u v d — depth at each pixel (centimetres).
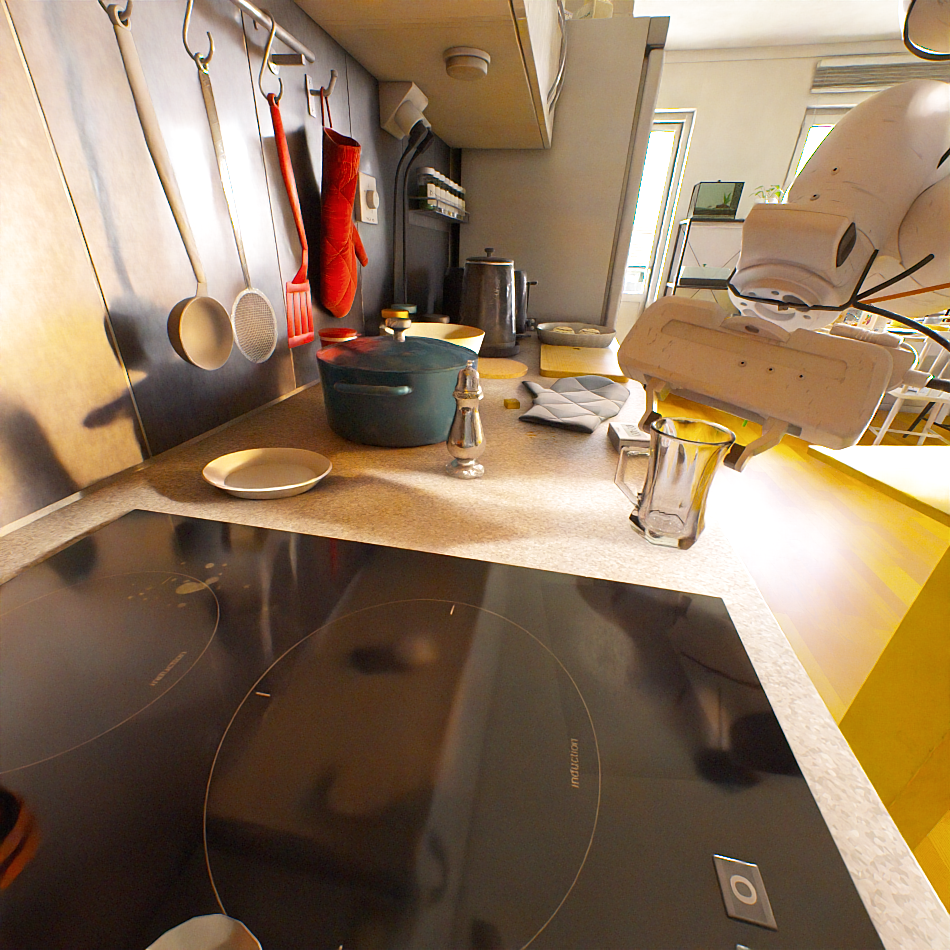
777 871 18.9
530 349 123.3
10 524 38.9
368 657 27.5
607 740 23.4
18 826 19.3
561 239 159.2
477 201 159.1
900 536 214.9
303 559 35.8
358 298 97.8
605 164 147.8
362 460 54.3
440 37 74.8
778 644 30.7
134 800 20.2
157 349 50.6
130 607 30.5
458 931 16.8
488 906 17.4
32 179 37.7
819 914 17.8
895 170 34.2
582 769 22.1
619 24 133.5
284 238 70.4
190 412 56.2
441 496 47.1
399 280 120.4
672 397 417.6
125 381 47.4
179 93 50.0
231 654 27.3
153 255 48.9
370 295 103.5
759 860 19.2
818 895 18.3
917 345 297.3
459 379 47.3
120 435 47.5
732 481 261.1
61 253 40.3
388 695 25.2
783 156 344.8
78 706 24.1
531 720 24.2
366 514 43.3
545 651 28.4
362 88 89.2
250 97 60.3
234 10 56.3
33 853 18.5
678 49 327.8
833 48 316.0
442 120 121.1
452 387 56.6
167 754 22.0
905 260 36.3
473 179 156.5
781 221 32.2
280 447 56.7
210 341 53.1
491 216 160.3
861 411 32.4
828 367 34.4
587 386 85.3
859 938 17.2
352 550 37.1
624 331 432.6
